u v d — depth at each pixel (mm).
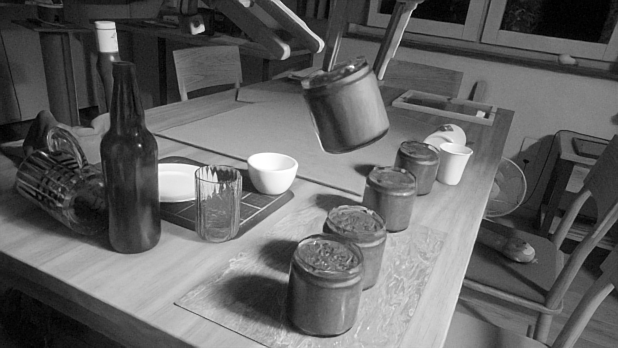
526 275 1213
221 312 519
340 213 603
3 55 2696
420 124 1382
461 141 1066
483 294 1201
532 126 2463
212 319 507
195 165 900
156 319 500
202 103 1335
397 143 1179
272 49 483
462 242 739
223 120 1190
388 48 482
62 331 1447
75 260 580
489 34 2522
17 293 1357
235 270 595
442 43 2662
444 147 982
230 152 981
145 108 3658
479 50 2562
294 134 1151
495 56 2401
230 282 571
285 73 3004
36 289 656
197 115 1219
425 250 698
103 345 1413
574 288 2013
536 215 2503
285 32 2837
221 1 492
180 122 1147
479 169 1076
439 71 2116
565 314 1830
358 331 516
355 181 912
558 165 2272
